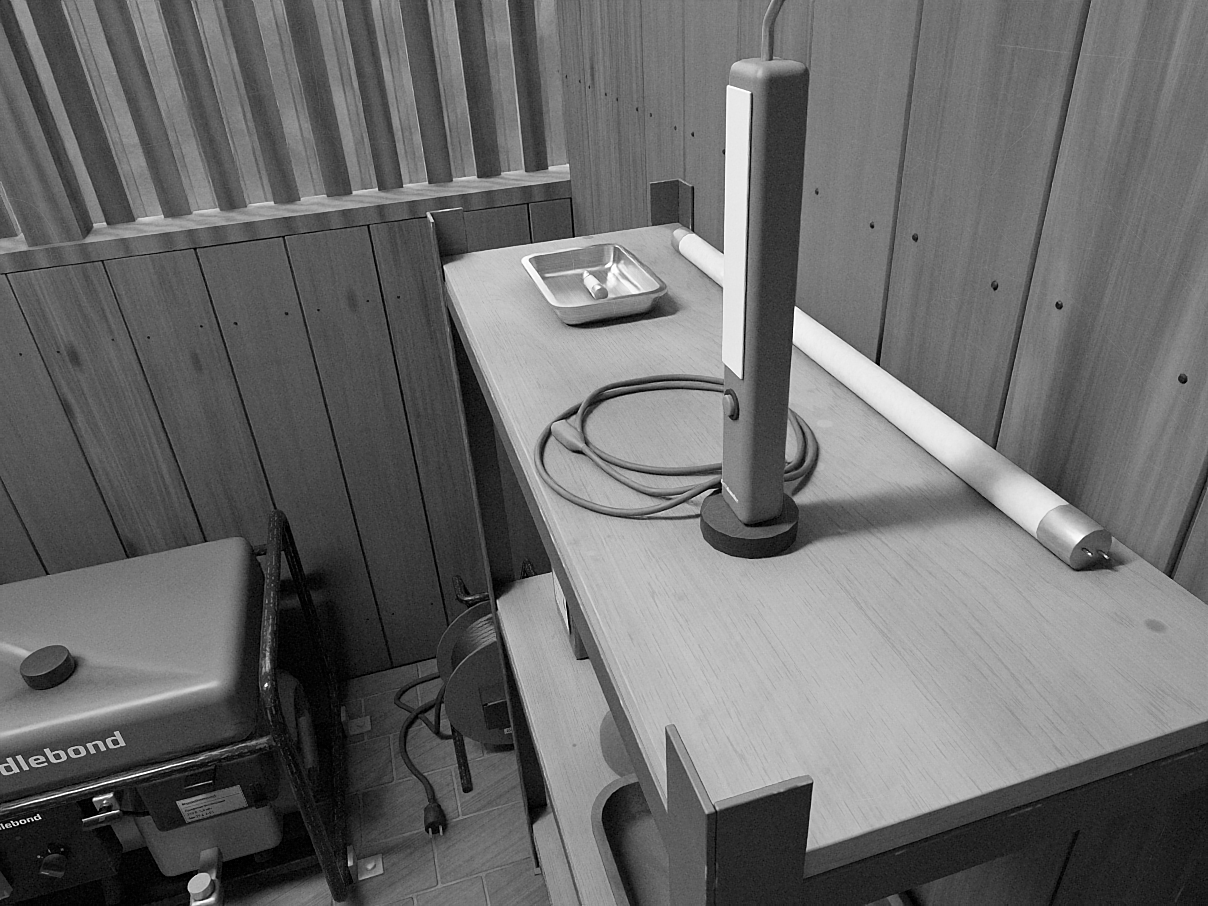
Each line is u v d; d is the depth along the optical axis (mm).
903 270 625
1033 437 529
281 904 1481
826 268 729
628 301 758
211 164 1439
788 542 479
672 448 581
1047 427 516
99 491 1558
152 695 1204
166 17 1323
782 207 386
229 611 1349
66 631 1326
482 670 1594
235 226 1404
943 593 442
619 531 504
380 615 1876
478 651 1568
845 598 443
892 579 454
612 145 1247
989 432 569
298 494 1673
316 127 1457
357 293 1515
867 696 387
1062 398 499
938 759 356
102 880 1429
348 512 1724
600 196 1361
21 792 1200
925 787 345
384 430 1659
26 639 1316
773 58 373
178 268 1410
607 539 498
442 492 1765
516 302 831
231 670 1246
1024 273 510
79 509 1559
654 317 780
